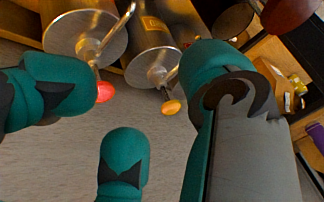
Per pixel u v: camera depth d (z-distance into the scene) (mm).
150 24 541
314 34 2014
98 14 384
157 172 557
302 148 1084
